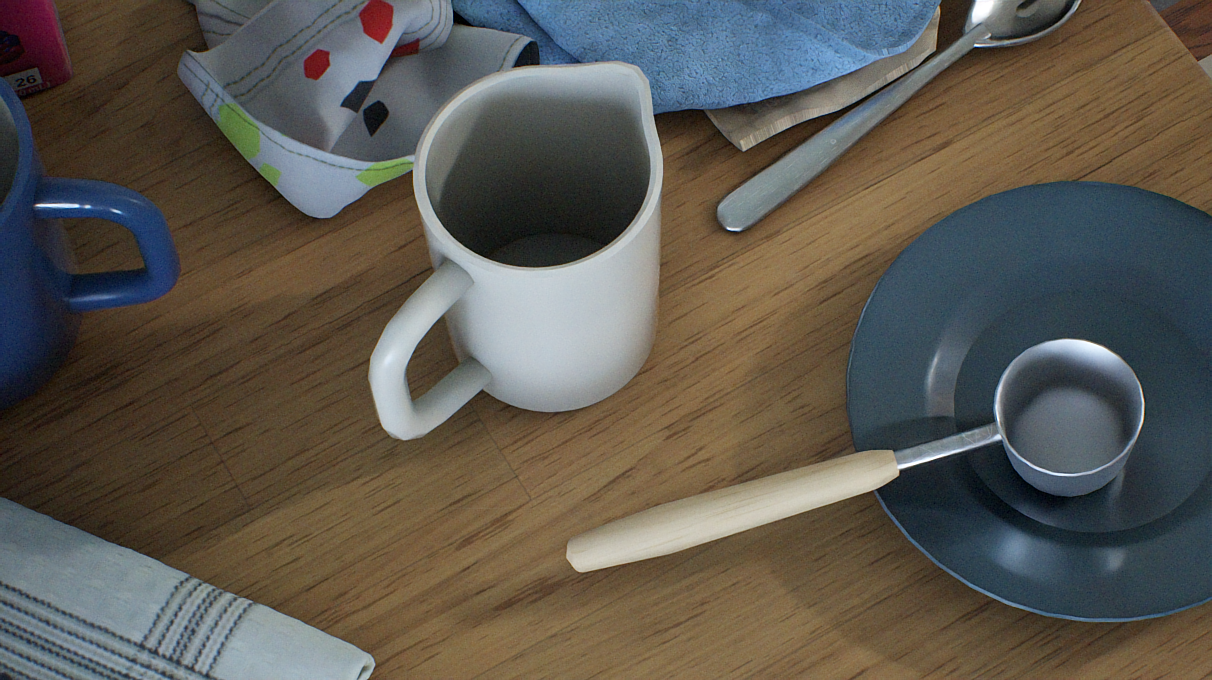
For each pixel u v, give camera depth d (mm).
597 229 895
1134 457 867
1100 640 845
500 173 865
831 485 837
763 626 848
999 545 845
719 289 899
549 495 867
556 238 902
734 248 906
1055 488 846
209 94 898
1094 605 834
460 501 866
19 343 851
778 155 921
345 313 896
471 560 858
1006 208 894
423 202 805
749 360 888
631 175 856
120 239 908
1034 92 932
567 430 877
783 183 910
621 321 840
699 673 841
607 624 848
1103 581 839
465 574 856
